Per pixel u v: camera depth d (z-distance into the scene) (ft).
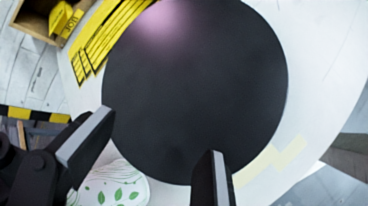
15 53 1.131
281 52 0.354
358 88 0.320
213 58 0.426
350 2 0.336
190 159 0.401
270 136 0.334
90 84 0.845
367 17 0.284
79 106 0.861
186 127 0.422
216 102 0.403
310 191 2.159
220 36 0.429
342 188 1.743
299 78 0.442
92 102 0.809
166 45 0.495
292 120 0.432
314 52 0.425
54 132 3.045
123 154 0.488
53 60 1.667
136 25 0.571
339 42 0.376
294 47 0.462
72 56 1.017
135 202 0.505
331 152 1.136
